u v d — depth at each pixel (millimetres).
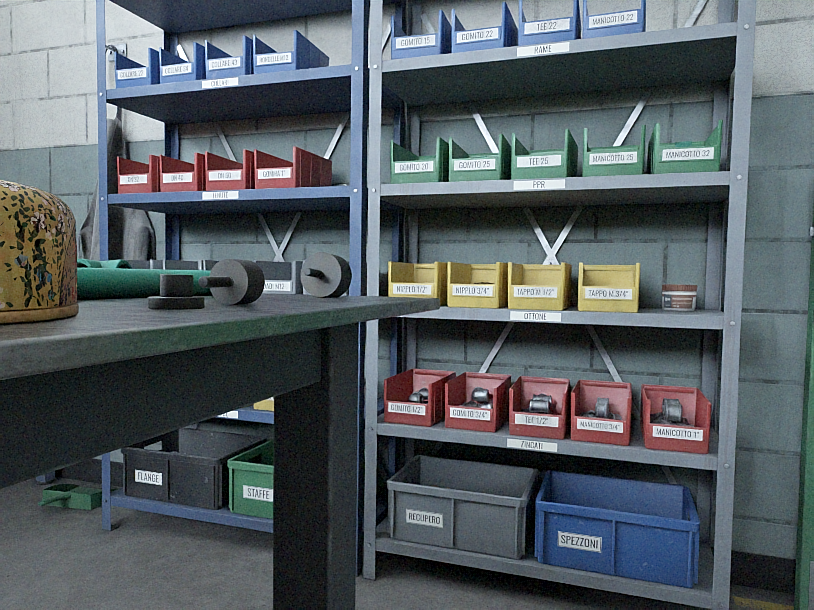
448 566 1883
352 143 1748
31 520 2188
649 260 1842
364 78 1739
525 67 1656
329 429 541
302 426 549
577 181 1555
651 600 1705
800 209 1710
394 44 1712
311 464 548
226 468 2022
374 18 1710
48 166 2593
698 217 1794
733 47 1498
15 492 2462
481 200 1798
